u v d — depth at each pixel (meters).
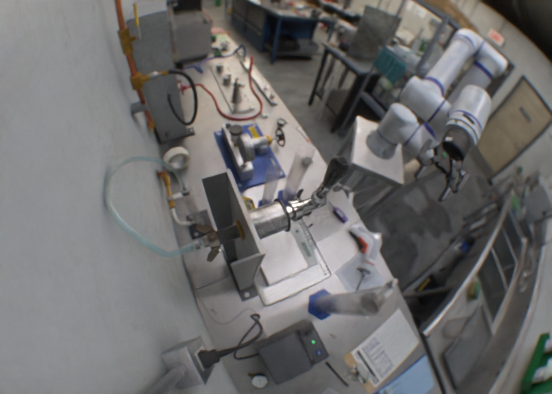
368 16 1.377
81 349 0.089
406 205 2.108
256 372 0.536
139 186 0.453
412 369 0.561
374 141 1.080
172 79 0.669
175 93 0.730
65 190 0.151
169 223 0.686
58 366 0.053
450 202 2.279
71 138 0.175
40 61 0.089
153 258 0.393
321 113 2.626
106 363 0.108
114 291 0.193
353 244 0.819
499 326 0.643
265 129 1.058
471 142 0.351
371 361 0.583
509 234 1.184
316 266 0.751
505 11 1.481
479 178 2.758
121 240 0.269
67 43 0.136
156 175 0.697
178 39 1.136
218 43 1.564
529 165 1.815
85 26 0.176
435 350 0.594
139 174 0.478
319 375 0.551
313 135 2.382
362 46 1.707
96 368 0.091
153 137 0.809
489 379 0.360
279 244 0.711
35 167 0.102
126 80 0.471
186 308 0.477
